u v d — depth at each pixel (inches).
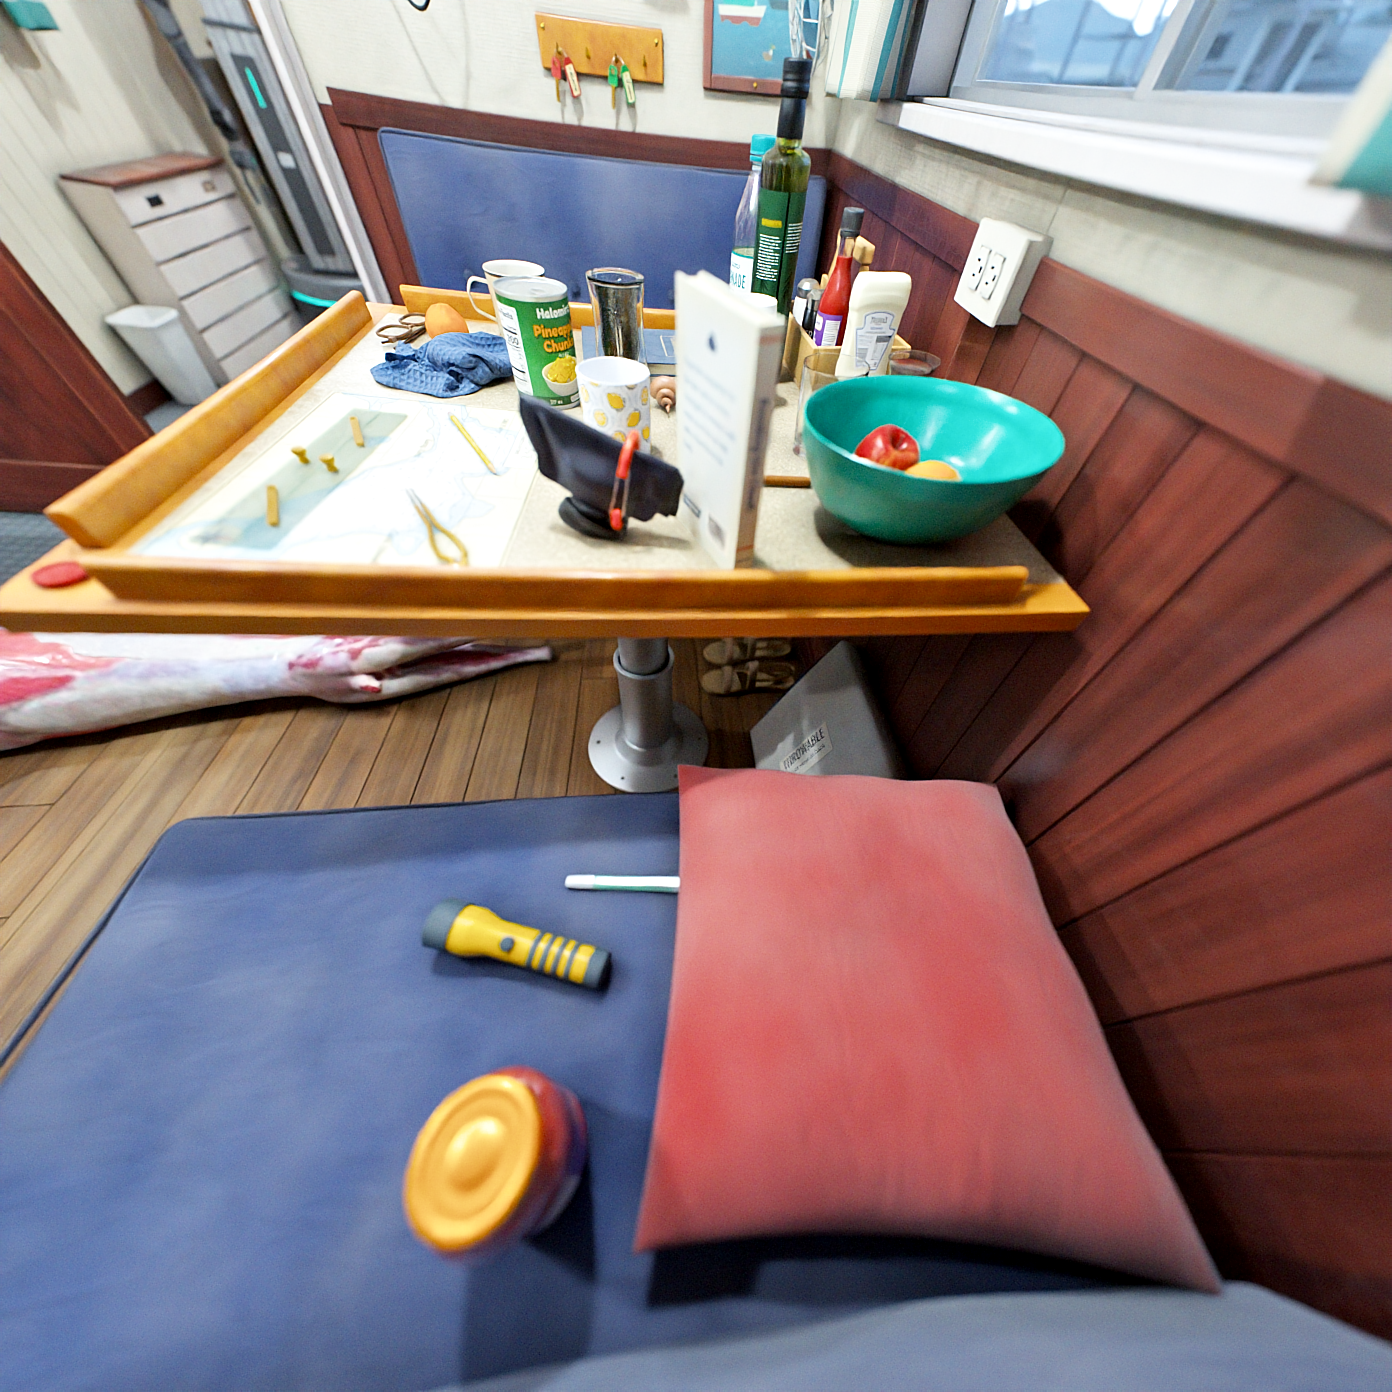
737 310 14.18
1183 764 17.17
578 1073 17.69
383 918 20.88
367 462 23.03
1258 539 15.18
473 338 29.28
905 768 34.50
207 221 91.30
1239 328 15.80
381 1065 17.93
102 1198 16.46
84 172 77.80
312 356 28.49
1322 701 13.93
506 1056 17.97
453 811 24.10
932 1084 14.24
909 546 21.62
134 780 44.91
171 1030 18.93
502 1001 18.95
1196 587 16.70
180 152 93.57
